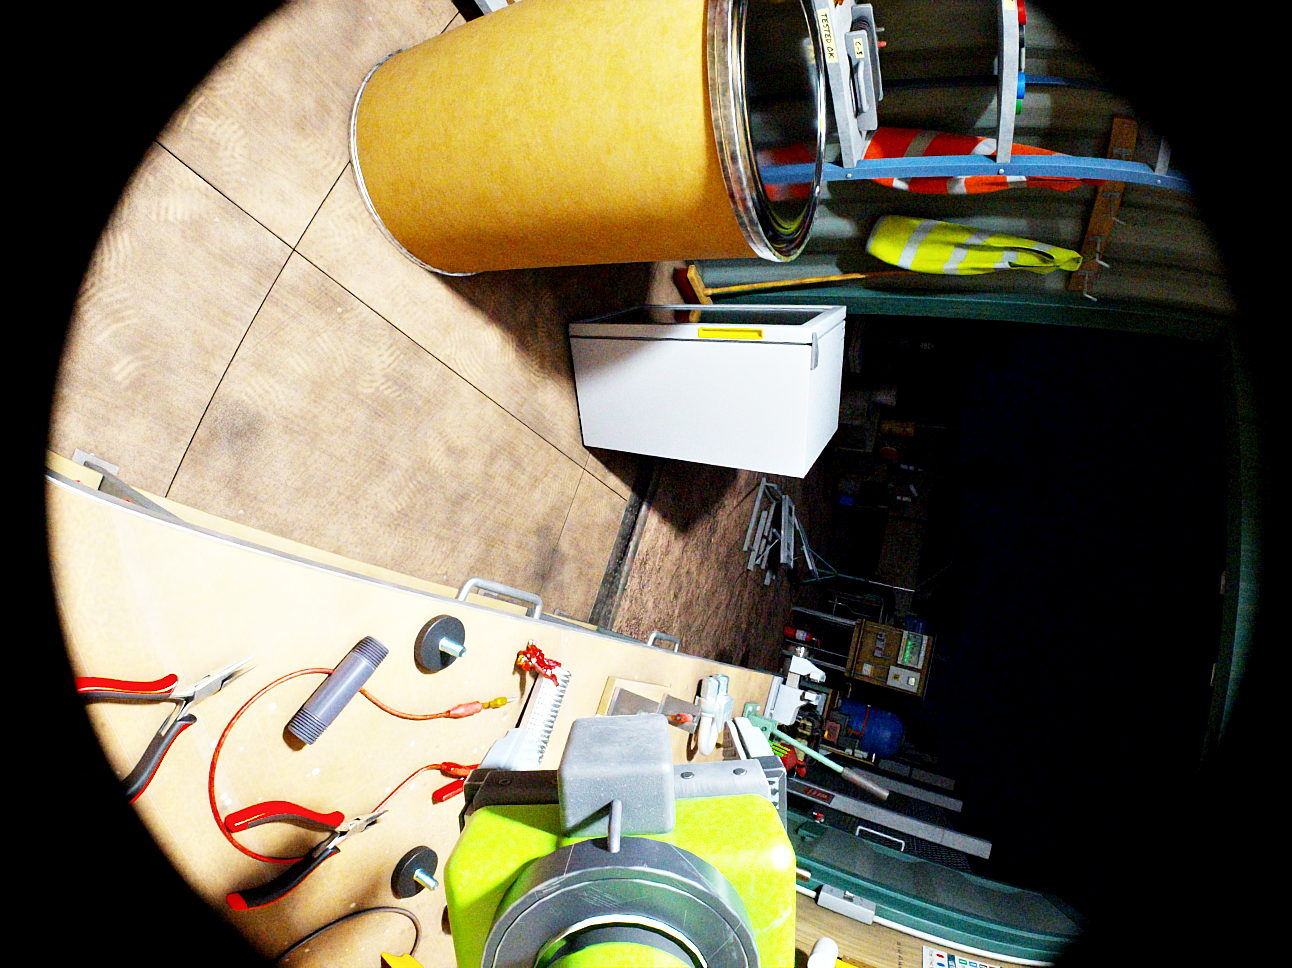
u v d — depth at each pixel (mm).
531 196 965
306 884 330
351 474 1242
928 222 1803
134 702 231
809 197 1089
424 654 396
